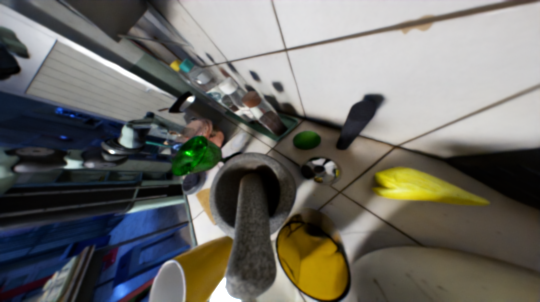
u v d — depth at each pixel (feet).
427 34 0.211
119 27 0.646
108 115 3.803
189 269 0.462
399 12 0.207
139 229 6.031
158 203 1.912
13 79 2.536
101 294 5.063
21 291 4.206
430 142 0.433
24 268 5.585
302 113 0.868
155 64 3.728
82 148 5.481
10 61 0.532
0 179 0.883
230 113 1.592
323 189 0.629
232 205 0.576
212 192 0.573
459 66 0.224
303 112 0.841
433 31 0.204
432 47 0.222
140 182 1.908
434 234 0.401
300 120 0.936
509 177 0.334
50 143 5.079
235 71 0.861
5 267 5.333
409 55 0.250
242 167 0.679
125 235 6.457
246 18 0.396
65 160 0.697
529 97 0.211
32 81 2.668
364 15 0.234
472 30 0.183
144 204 1.764
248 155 0.570
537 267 0.305
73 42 2.485
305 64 0.431
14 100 6.014
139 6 0.646
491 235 0.353
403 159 0.529
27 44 2.288
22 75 2.542
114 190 1.631
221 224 0.461
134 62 3.459
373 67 0.311
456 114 0.301
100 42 2.937
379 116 0.459
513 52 0.180
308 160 0.642
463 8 0.171
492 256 0.338
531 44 0.167
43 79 2.708
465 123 0.309
